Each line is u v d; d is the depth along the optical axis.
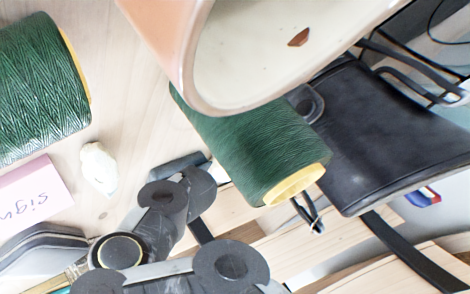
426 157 0.241
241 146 0.198
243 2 0.135
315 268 0.714
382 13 0.113
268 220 0.718
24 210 0.285
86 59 0.192
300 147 0.183
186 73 0.090
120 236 0.150
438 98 0.254
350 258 0.629
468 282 0.456
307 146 0.183
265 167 0.189
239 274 0.104
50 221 0.349
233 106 0.120
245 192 0.206
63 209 0.339
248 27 0.133
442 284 0.446
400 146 0.246
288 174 0.183
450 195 0.483
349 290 0.440
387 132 0.250
